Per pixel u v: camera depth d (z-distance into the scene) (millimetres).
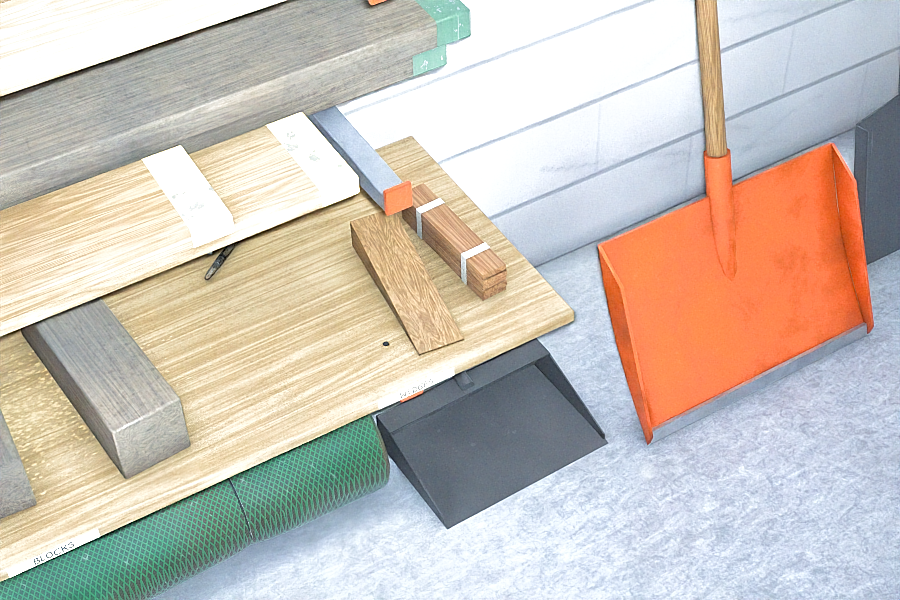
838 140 2841
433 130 2272
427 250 2040
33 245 1545
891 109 2446
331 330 1936
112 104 1669
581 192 2551
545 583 2148
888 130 2466
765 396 2390
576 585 2144
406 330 1920
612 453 2315
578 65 2351
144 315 1964
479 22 2184
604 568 2164
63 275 1512
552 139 2428
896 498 2240
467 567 2171
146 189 1604
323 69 1723
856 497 2243
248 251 2047
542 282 1990
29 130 1640
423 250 2040
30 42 1340
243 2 1418
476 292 1972
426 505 2252
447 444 2332
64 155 1610
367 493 2213
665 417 2334
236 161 1673
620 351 2278
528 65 2293
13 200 1611
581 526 2218
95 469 1782
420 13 1781
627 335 2236
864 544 2182
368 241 2000
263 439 1809
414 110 2225
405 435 2347
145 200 1591
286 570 2175
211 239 1577
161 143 1667
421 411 2300
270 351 1912
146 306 1976
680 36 2436
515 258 2024
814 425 2344
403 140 2210
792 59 2630
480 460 2308
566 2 2252
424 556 2187
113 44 1372
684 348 2338
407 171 2159
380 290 1981
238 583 2161
